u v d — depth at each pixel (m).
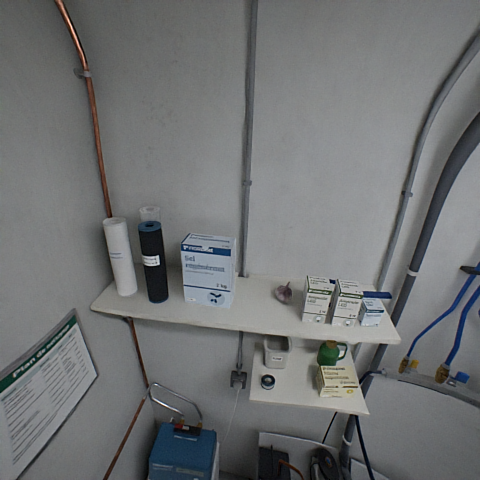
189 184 0.827
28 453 0.706
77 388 0.790
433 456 1.203
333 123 0.697
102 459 1.017
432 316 0.913
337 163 0.740
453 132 0.665
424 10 0.592
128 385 1.137
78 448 0.873
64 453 0.824
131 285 0.797
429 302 0.890
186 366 1.208
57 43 0.658
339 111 0.681
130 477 1.283
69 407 0.774
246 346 1.097
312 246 0.860
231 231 0.878
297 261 0.892
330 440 1.323
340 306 0.679
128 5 0.648
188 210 0.866
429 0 0.588
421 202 0.749
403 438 1.208
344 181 0.758
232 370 1.175
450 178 0.660
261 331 0.704
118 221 0.720
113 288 0.839
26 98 0.578
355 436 1.274
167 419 1.459
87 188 0.795
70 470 0.872
